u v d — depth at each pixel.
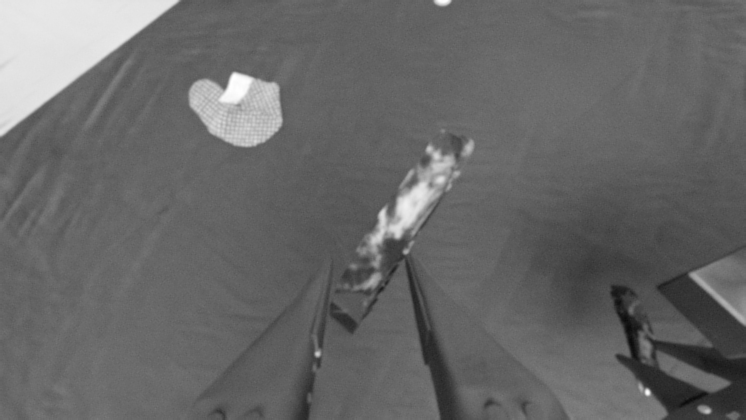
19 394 0.424
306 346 0.081
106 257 0.451
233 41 0.503
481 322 0.393
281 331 0.085
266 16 0.507
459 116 0.447
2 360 0.435
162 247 0.447
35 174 0.487
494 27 0.469
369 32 0.485
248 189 0.453
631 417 0.360
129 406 0.409
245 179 0.456
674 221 0.397
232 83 0.483
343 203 0.437
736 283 0.150
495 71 0.456
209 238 0.444
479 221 0.417
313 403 0.391
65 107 0.506
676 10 0.451
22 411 0.419
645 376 0.231
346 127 0.458
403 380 0.388
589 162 0.420
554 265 0.399
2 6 0.441
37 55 0.512
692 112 0.421
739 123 0.413
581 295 0.389
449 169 0.100
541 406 0.062
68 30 0.514
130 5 0.545
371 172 0.442
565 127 0.431
